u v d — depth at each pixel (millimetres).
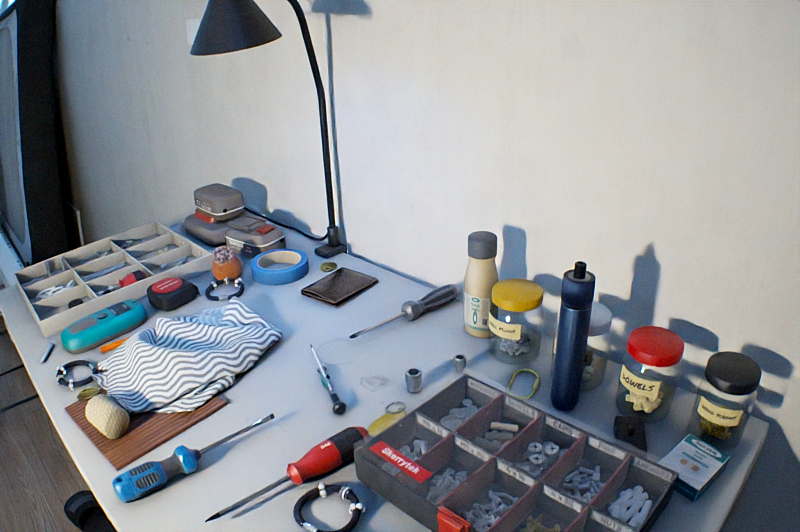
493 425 627
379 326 843
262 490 551
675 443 602
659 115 628
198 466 604
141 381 709
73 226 2837
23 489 1417
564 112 717
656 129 636
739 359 579
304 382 746
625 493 528
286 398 716
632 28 612
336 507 553
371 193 1038
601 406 675
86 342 808
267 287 993
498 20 736
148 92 1614
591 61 665
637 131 655
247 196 1364
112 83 1830
